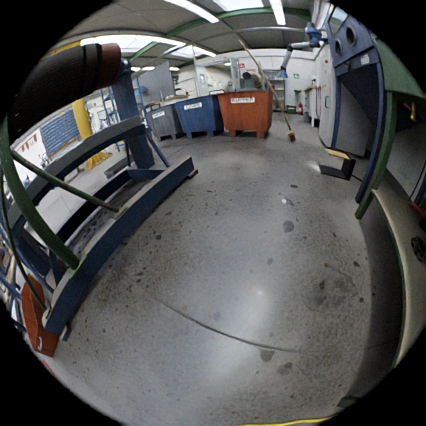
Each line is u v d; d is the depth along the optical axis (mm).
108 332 273
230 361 236
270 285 392
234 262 471
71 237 650
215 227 599
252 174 886
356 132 895
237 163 1030
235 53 3221
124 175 982
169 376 194
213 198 747
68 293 277
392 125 179
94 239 439
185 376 199
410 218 216
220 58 3539
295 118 3019
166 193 774
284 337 264
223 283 420
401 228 214
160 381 174
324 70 767
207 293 399
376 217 477
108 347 227
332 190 685
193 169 960
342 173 795
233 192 765
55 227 781
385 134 234
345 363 121
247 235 549
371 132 859
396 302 158
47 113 185
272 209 635
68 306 259
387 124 202
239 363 228
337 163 940
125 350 237
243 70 3698
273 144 1312
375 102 319
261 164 982
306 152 1121
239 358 240
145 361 222
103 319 307
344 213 547
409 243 163
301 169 887
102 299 369
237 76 3822
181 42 2986
